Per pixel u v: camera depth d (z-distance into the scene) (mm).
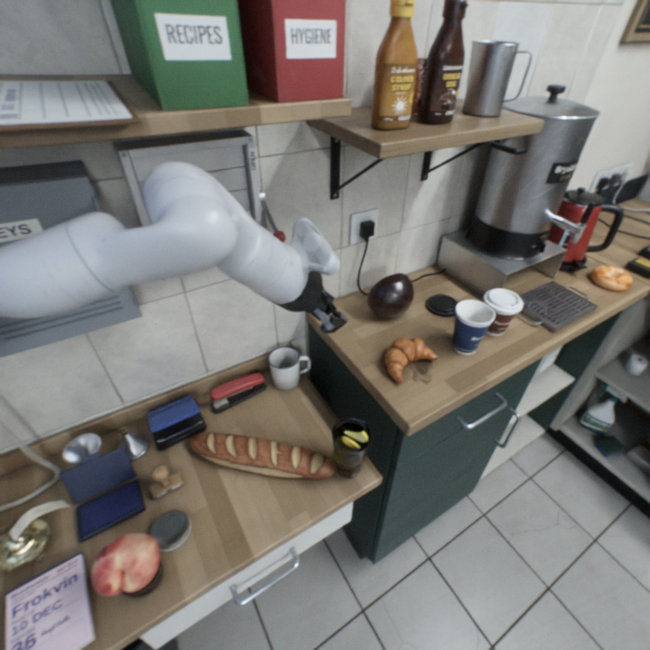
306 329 1094
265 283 450
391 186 985
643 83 1350
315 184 861
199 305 871
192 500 799
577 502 1609
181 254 336
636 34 1150
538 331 1018
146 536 639
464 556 1432
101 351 803
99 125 353
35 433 827
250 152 693
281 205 843
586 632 1278
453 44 640
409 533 1331
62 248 316
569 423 1748
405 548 1445
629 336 1482
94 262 323
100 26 539
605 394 1891
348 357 917
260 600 1302
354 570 1382
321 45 458
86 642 614
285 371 990
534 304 1106
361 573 1376
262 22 436
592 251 1264
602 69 1185
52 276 316
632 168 1673
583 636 1268
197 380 984
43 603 648
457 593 1341
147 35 371
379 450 938
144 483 822
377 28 743
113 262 327
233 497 807
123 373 861
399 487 988
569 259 1241
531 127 772
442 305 1069
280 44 433
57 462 851
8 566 671
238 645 1211
